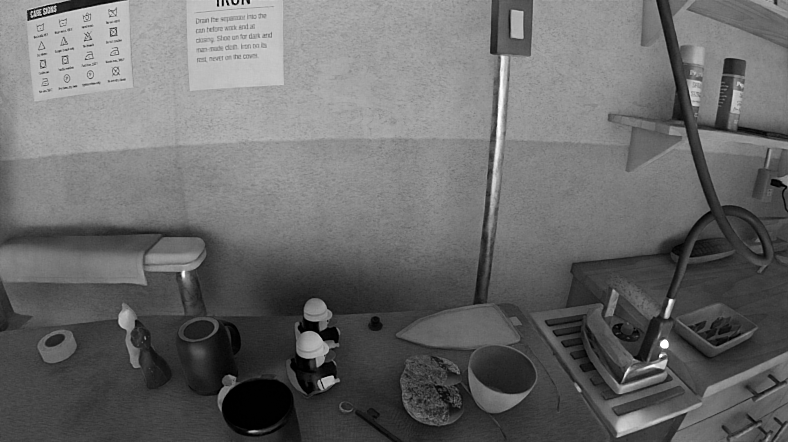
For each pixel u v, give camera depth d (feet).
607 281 2.024
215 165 2.563
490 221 2.504
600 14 2.535
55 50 2.061
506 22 1.956
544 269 3.237
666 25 1.133
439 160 2.776
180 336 1.569
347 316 2.369
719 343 1.932
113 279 2.079
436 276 3.103
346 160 2.686
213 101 2.413
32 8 1.915
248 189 2.656
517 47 2.012
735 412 2.021
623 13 2.549
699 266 3.083
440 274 3.101
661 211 3.235
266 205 2.715
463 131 2.726
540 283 3.284
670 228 3.326
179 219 2.653
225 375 1.657
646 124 2.375
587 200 3.065
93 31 2.081
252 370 1.837
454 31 2.473
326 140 2.619
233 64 2.341
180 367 1.788
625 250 3.317
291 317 2.328
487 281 2.662
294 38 2.354
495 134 2.319
